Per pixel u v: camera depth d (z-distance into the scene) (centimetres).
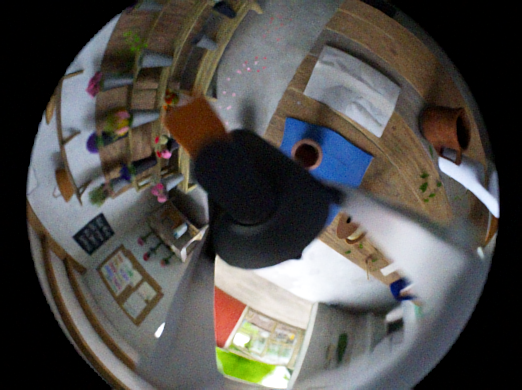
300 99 31.9
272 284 269.4
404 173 27.6
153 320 106.1
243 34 67.2
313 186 6.9
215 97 120.4
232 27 50.0
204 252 7.5
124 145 104.8
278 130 39.5
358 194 6.0
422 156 21.2
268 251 8.9
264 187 5.7
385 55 11.0
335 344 166.1
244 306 439.8
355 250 49.2
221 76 104.2
